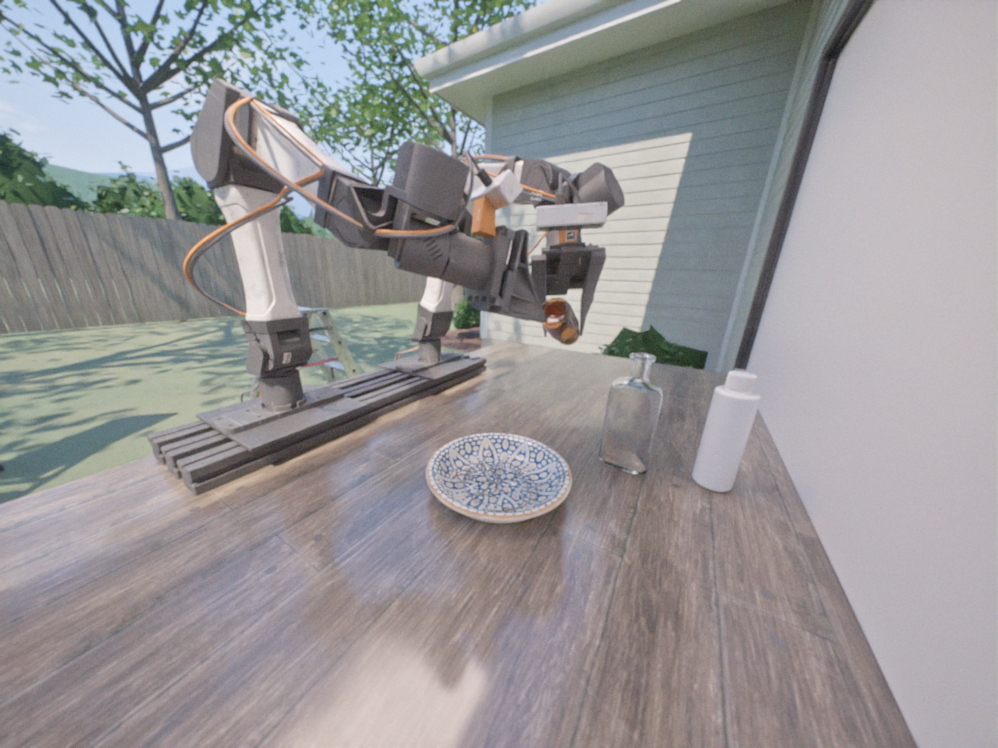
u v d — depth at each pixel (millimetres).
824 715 222
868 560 289
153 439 473
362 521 383
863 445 332
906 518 257
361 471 478
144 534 357
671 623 279
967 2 325
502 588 306
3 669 236
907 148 374
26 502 399
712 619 283
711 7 2299
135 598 288
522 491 422
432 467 441
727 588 312
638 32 2551
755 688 236
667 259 3002
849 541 320
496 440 529
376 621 274
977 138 272
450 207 326
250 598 291
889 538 270
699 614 287
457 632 268
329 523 379
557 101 3178
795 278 689
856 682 241
